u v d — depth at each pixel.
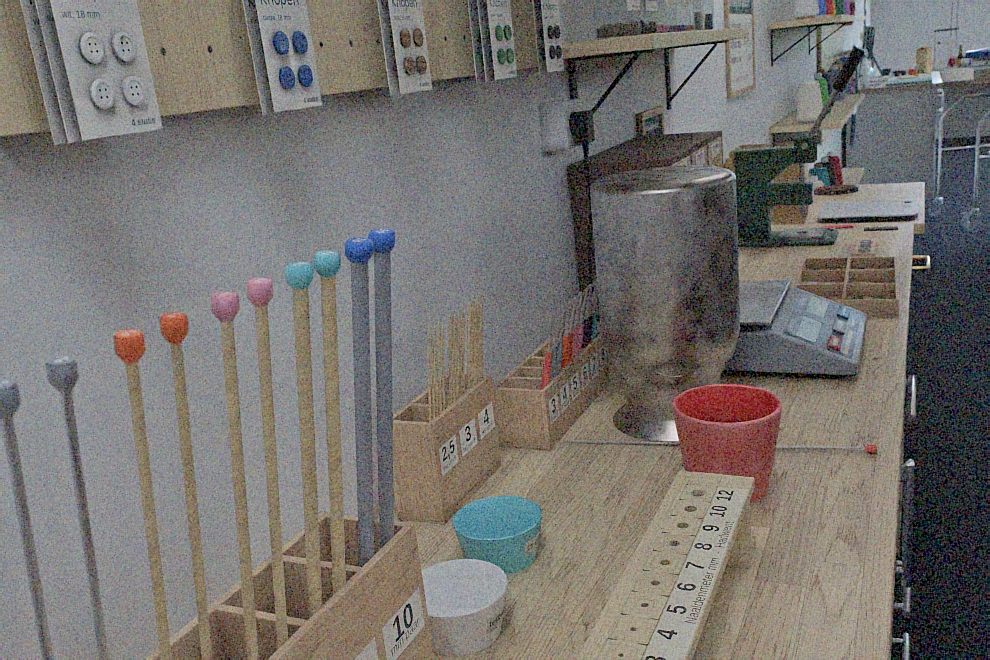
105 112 0.555
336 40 0.857
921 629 2.091
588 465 1.023
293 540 0.611
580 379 1.161
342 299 0.929
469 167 1.183
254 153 0.801
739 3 2.835
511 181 1.306
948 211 6.495
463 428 0.956
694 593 0.624
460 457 0.952
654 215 0.978
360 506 0.566
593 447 1.068
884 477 0.922
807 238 1.958
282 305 0.841
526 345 1.369
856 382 1.175
